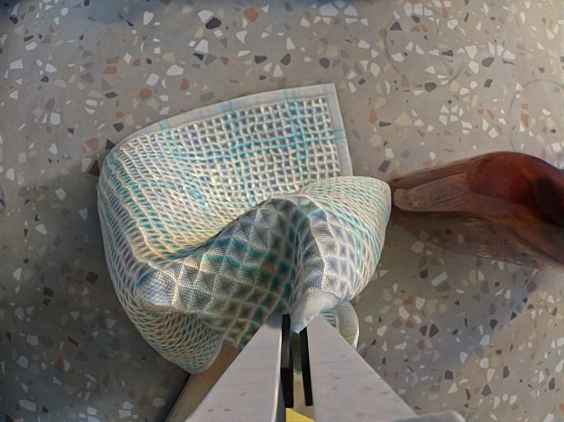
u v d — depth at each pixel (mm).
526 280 364
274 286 150
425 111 351
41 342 327
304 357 92
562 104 365
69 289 328
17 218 323
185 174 292
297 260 141
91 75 326
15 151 321
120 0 326
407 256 353
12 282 323
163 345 219
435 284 355
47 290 326
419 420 53
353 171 347
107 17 326
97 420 332
